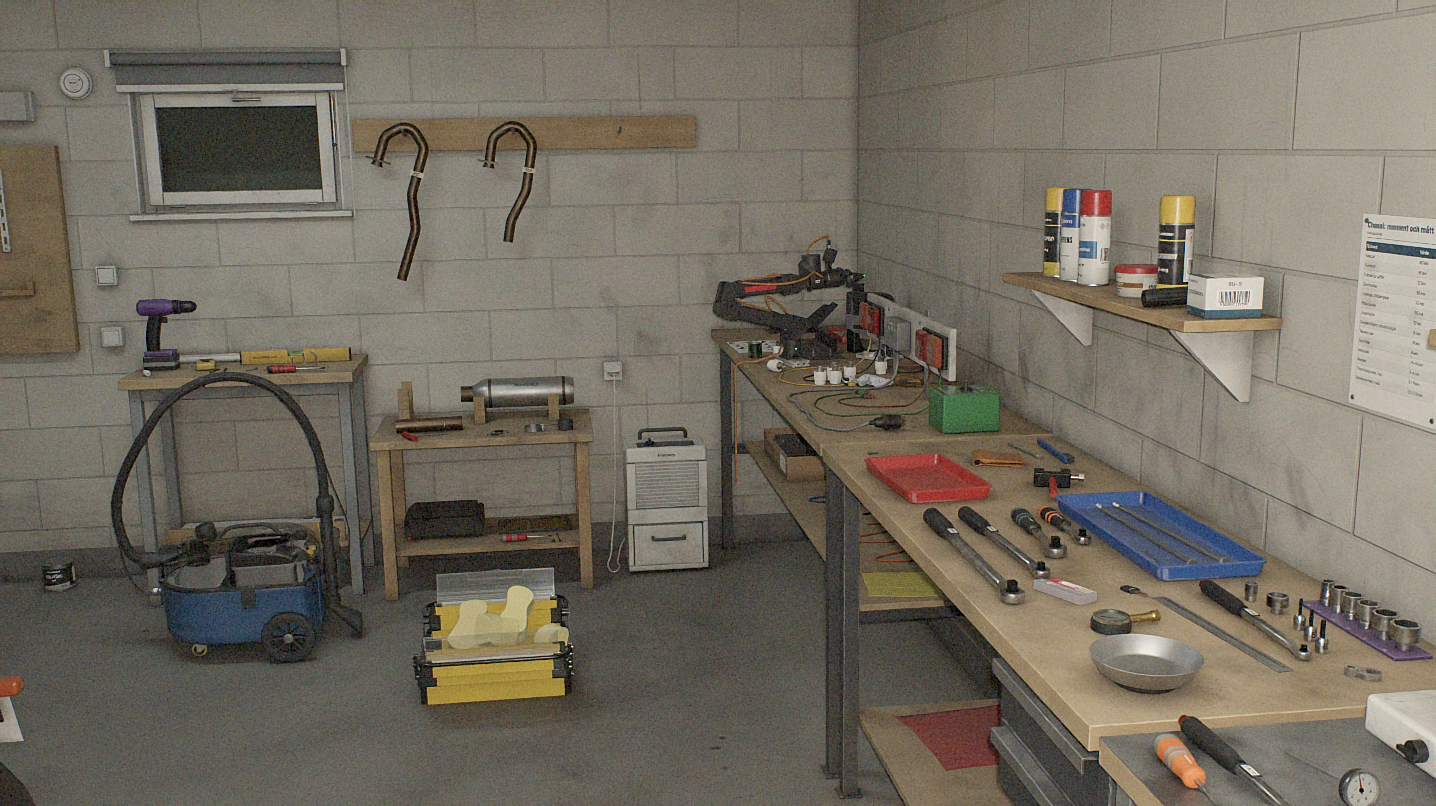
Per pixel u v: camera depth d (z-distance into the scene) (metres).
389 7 4.911
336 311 5.097
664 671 4.161
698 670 4.164
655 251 5.214
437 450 5.252
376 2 4.901
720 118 5.148
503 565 5.241
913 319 3.828
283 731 3.771
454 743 3.679
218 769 3.545
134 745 3.696
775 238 5.267
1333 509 2.147
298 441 5.173
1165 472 2.728
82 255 4.936
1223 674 1.820
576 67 5.040
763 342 4.925
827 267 4.425
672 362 5.308
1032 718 2.040
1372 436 2.037
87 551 5.148
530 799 3.356
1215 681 1.797
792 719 3.800
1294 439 2.251
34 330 4.922
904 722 3.258
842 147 5.232
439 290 5.133
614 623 4.586
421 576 5.121
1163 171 2.684
